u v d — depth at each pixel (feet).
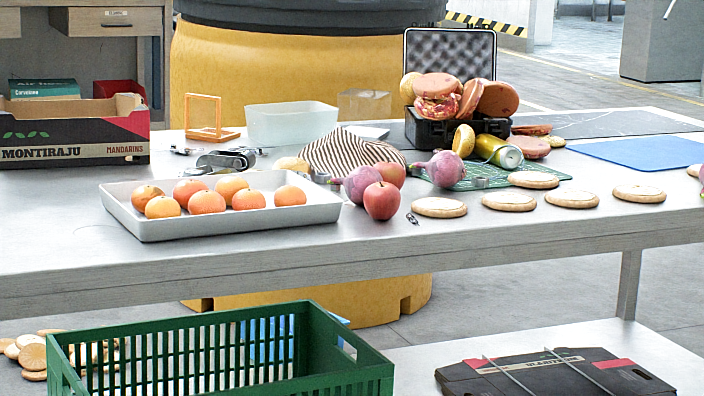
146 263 5.680
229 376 8.428
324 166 7.696
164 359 8.158
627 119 9.745
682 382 9.334
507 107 8.352
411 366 9.430
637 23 30.468
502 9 36.313
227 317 8.297
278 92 11.868
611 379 9.104
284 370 8.625
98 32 18.561
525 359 9.426
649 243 7.196
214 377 8.387
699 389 9.213
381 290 12.729
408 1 12.015
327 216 6.372
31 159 7.308
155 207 6.106
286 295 12.436
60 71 20.420
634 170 7.958
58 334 7.759
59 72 20.417
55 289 5.522
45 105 7.881
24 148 7.275
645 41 30.227
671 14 30.152
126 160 7.523
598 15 47.517
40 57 20.214
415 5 12.103
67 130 7.339
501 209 6.794
